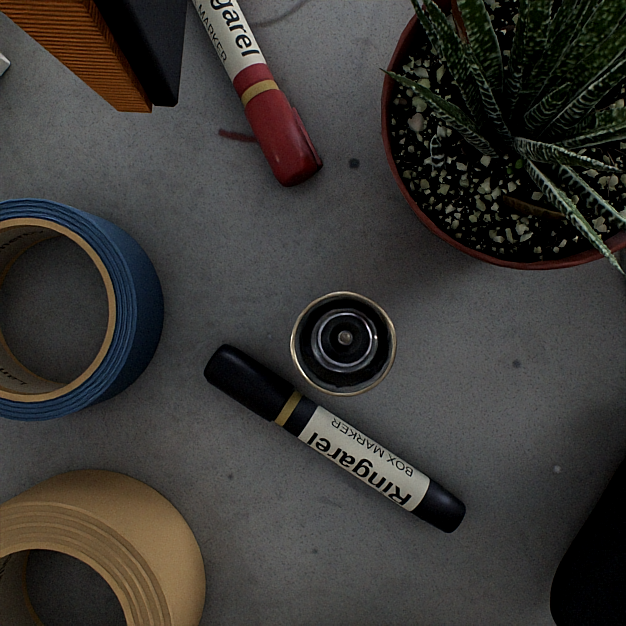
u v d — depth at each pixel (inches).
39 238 10.58
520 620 10.36
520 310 10.18
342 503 10.55
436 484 9.94
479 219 7.42
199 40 10.47
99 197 10.72
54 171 10.77
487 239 7.41
